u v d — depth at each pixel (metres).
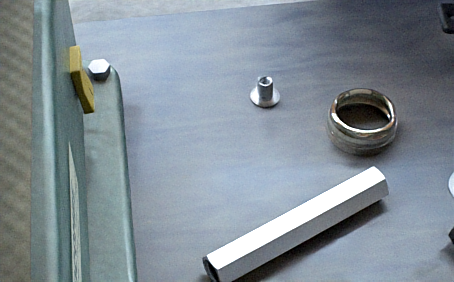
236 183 0.565
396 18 0.673
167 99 0.617
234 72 0.634
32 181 0.362
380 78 0.629
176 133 0.595
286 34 0.662
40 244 0.344
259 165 0.575
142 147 0.587
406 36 0.659
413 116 0.603
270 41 0.657
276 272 0.519
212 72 0.635
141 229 0.541
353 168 0.572
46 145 0.373
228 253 0.504
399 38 0.658
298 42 0.656
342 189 0.535
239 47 0.652
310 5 0.685
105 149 0.546
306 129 0.596
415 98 0.615
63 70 0.446
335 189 0.535
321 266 0.521
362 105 0.609
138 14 2.063
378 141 0.571
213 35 0.662
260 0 2.093
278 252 0.514
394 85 0.624
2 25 0.374
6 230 0.301
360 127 0.597
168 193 0.560
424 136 0.591
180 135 0.594
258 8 0.683
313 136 0.592
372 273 0.517
